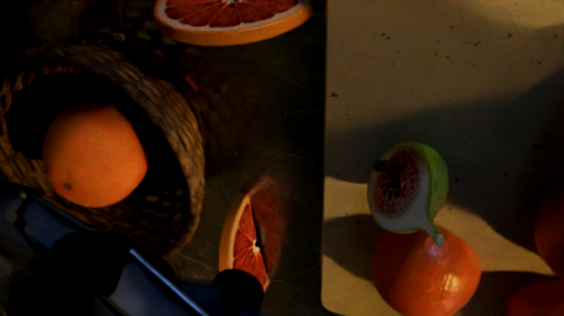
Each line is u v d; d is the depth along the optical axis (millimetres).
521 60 311
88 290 126
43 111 474
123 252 133
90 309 126
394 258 391
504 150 345
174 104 399
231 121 432
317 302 512
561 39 296
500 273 398
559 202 333
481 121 340
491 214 374
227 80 412
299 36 373
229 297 162
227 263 447
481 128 342
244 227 466
